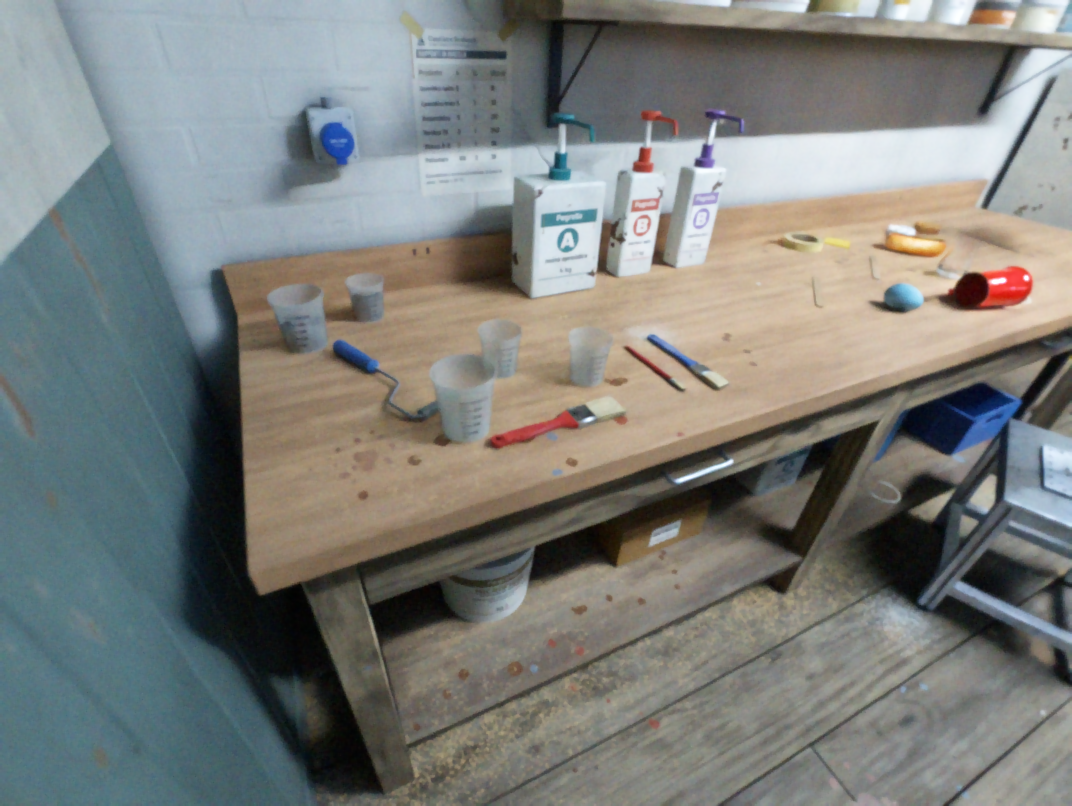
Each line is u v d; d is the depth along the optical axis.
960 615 1.541
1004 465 1.397
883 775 1.196
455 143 1.081
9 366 0.407
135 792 0.431
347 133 0.905
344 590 0.708
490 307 1.121
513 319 1.079
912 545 1.752
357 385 0.866
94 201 0.696
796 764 1.209
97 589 0.453
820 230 1.668
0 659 0.319
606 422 0.808
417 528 0.644
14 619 0.344
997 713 1.316
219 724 0.665
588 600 1.343
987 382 2.207
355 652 0.798
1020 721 1.302
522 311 1.110
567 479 0.719
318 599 0.696
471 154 1.107
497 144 1.119
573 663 1.206
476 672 1.182
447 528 0.668
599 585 1.380
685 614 1.319
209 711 0.642
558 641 1.249
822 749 1.236
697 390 0.889
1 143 0.483
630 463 0.763
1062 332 1.367
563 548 1.475
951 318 1.163
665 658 1.408
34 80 0.596
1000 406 1.918
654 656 1.412
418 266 1.165
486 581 1.154
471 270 1.226
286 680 1.151
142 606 0.532
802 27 1.000
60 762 0.349
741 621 1.504
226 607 0.832
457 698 1.134
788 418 0.894
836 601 1.568
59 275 0.535
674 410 0.840
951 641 1.473
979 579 1.649
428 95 1.010
